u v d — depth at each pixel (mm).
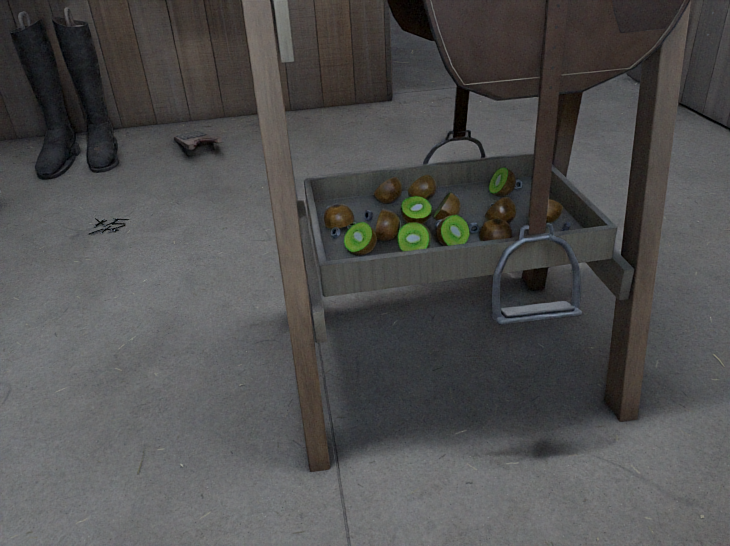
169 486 1073
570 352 1305
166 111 2623
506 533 965
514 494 1023
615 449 1089
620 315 1085
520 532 965
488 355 1311
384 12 2554
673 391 1197
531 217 923
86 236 1845
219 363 1335
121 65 2500
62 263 1721
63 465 1124
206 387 1275
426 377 1265
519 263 1016
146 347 1394
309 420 1038
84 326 1472
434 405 1199
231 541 978
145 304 1534
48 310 1535
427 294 1507
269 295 1539
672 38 870
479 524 980
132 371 1328
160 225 1879
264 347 1372
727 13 2180
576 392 1208
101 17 2399
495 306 952
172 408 1229
